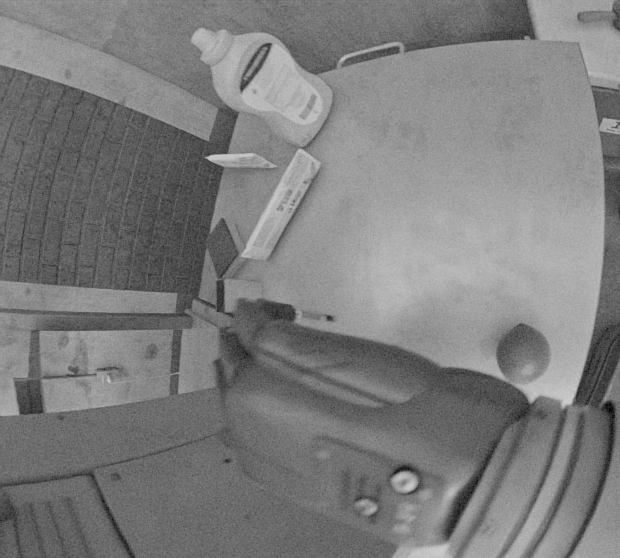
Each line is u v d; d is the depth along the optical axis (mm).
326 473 69
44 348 855
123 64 905
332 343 83
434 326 239
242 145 441
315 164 325
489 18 515
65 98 748
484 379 68
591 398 552
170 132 1204
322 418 74
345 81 324
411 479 55
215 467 193
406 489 55
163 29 730
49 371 872
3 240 671
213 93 1228
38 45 549
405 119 271
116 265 1118
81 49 717
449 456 54
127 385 1212
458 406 61
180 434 221
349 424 71
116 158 1023
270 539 135
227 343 125
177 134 1241
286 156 372
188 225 1404
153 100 1087
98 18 587
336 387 76
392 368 74
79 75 761
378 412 69
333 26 718
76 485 116
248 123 440
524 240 198
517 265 200
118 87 928
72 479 119
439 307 238
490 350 207
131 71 949
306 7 644
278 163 381
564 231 177
